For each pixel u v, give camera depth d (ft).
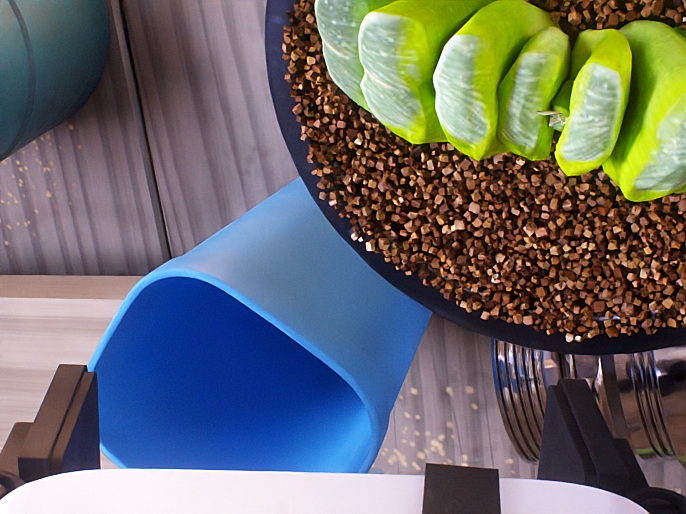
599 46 0.618
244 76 1.129
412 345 0.947
